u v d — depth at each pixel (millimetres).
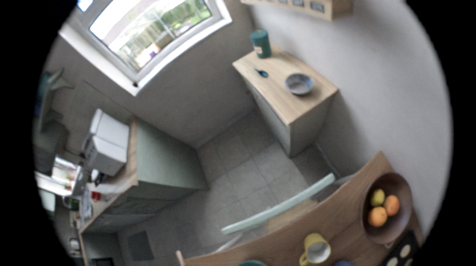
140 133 863
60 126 433
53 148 332
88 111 591
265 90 618
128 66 730
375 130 391
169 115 1095
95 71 472
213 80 1046
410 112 197
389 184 297
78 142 656
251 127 1519
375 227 267
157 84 825
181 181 1034
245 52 960
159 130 1134
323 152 1060
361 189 366
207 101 1192
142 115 939
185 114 1182
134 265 1207
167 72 800
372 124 396
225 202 1273
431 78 87
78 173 837
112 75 597
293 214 672
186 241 1206
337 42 343
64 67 278
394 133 292
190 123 1301
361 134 494
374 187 328
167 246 1236
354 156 629
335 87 498
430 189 137
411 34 85
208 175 1461
